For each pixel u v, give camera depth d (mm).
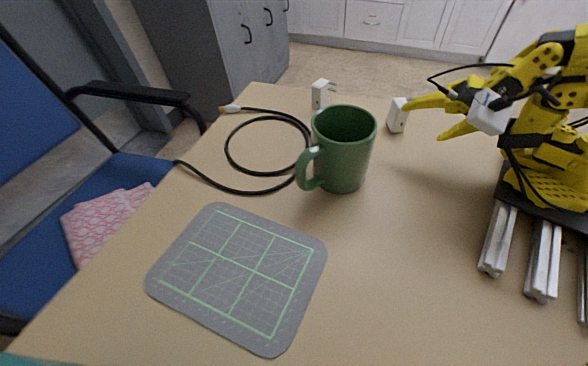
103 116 1348
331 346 242
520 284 282
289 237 314
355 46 2418
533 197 318
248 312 258
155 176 750
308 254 300
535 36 1922
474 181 379
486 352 241
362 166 325
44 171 1159
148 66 1366
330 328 252
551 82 284
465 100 305
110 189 716
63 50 1134
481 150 424
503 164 367
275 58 1875
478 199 358
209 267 288
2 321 338
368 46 2386
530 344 246
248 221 328
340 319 257
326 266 293
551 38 254
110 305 263
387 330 251
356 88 1963
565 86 255
